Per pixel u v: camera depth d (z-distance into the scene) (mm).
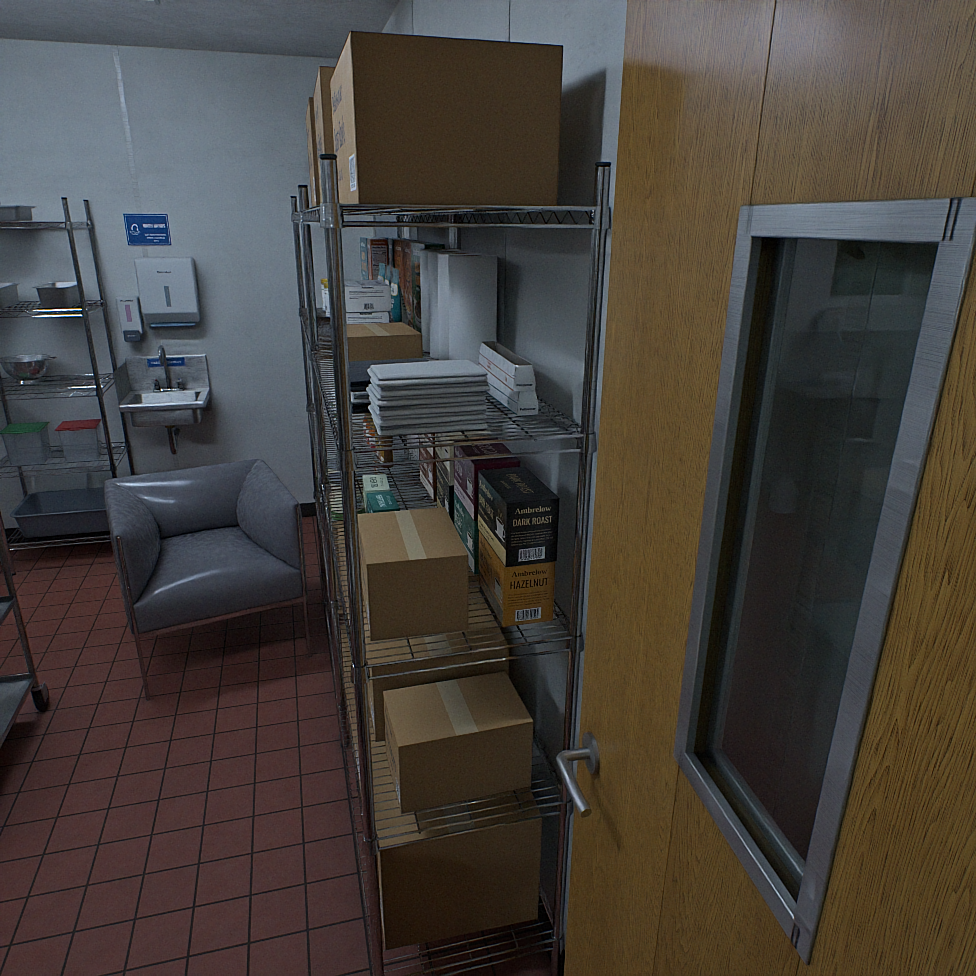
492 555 1530
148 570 2842
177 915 2014
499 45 1141
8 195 3726
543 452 1304
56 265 3885
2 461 4147
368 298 1893
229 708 2867
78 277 3518
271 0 2867
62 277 3911
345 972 1865
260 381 4359
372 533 1513
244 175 3966
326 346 2204
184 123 3814
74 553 4182
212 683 3021
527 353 1709
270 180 4007
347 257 4245
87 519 3972
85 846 2233
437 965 1884
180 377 4208
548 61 1166
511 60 1152
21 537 4308
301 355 4368
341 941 1945
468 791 1605
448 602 1448
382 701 1754
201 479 3312
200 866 2167
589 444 1315
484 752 1579
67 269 3905
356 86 1110
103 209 3853
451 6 2105
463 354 1753
